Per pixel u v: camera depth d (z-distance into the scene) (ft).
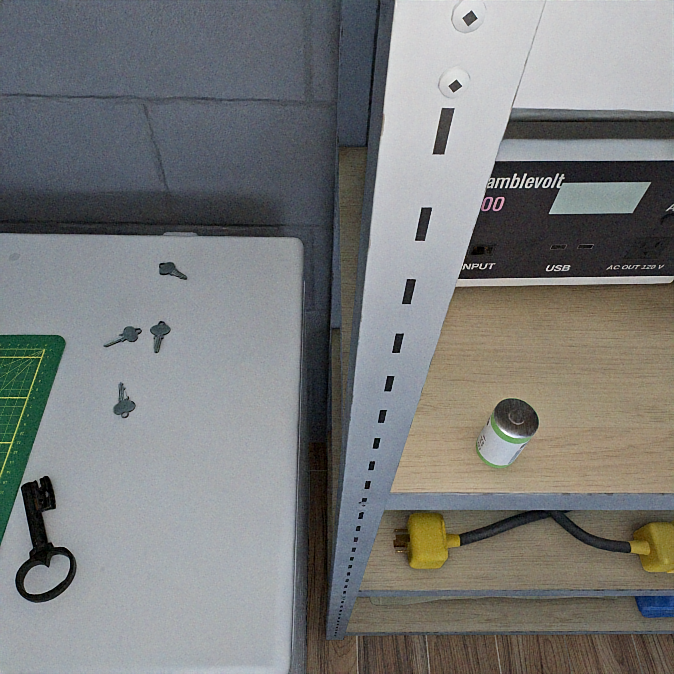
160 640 1.467
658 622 3.782
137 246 2.297
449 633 3.744
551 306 1.832
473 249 1.718
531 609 3.808
